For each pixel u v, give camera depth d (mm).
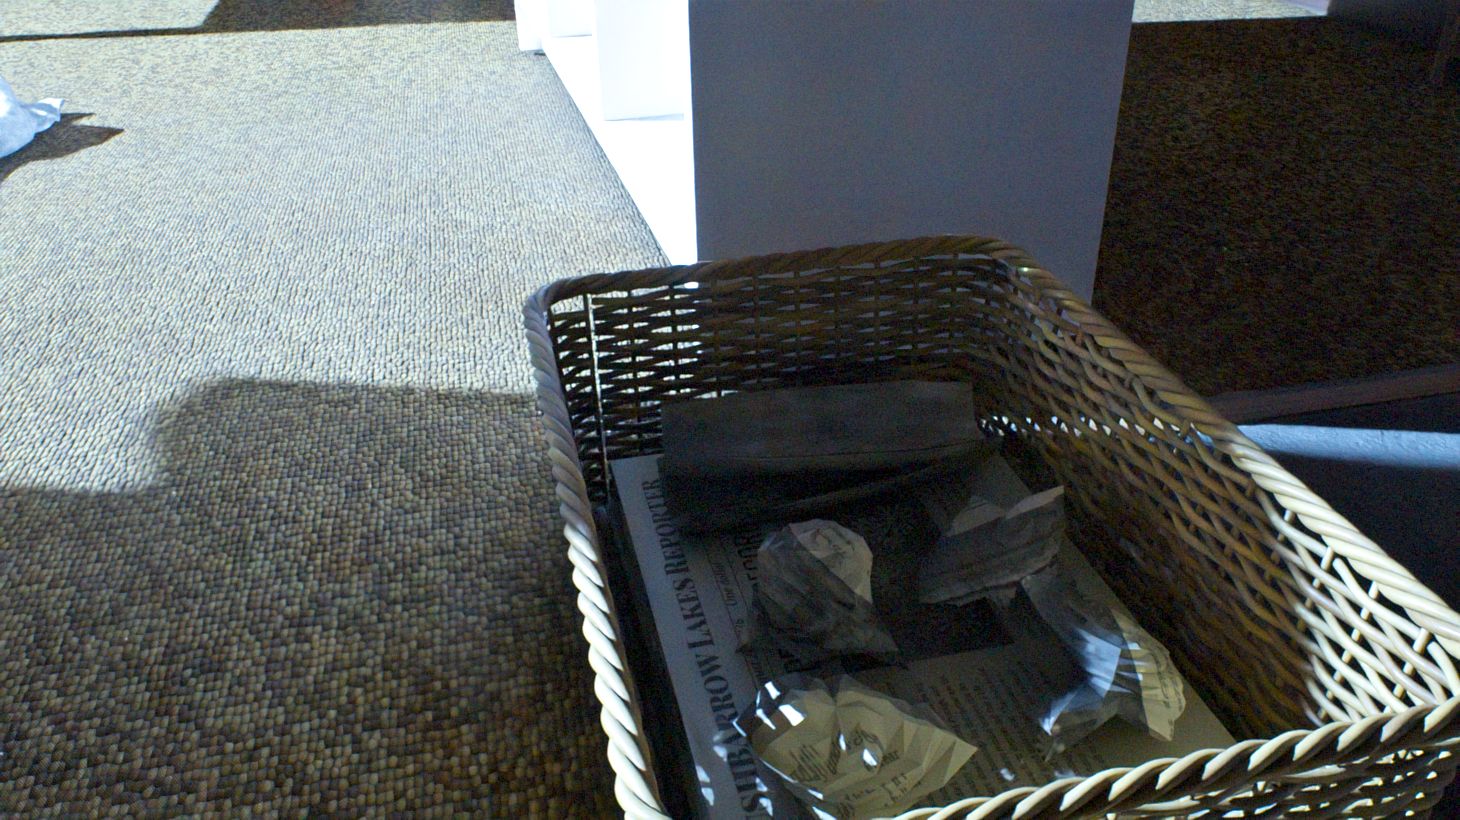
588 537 422
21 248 1044
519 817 486
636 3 978
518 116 1371
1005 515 531
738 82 685
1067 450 594
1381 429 726
